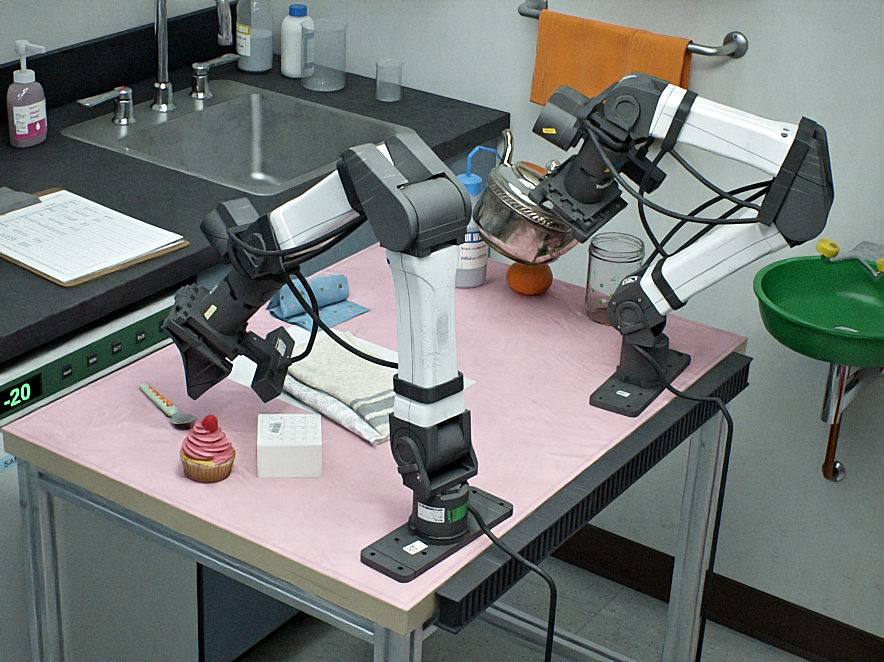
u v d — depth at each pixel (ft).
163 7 9.293
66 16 9.518
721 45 8.937
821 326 7.784
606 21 9.297
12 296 7.153
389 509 6.140
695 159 9.270
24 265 7.436
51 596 6.875
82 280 7.315
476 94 9.988
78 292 7.222
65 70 9.512
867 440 9.249
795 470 9.591
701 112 6.520
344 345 6.085
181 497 6.150
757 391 9.556
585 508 6.353
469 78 9.977
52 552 6.844
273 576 5.954
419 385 5.693
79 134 9.106
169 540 6.236
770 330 8.112
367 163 5.471
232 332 6.432
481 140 9.639
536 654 9.874
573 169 6.883
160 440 6.532
